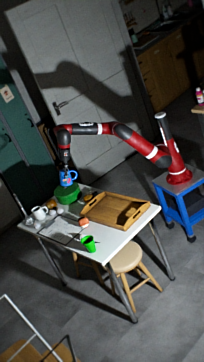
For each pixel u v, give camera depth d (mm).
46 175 4901
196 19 5986
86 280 3737
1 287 3992
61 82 4424
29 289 3858
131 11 5990
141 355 2987
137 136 3136
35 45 4156
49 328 3426
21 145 4605
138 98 5045
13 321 3602
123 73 4826
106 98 4801
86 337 3249
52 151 5405
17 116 4507
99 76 4671
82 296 3599
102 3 4438
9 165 4552
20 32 4023
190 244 3715
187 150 4948
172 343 2991
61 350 2927
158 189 3699
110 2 4548
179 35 5831
